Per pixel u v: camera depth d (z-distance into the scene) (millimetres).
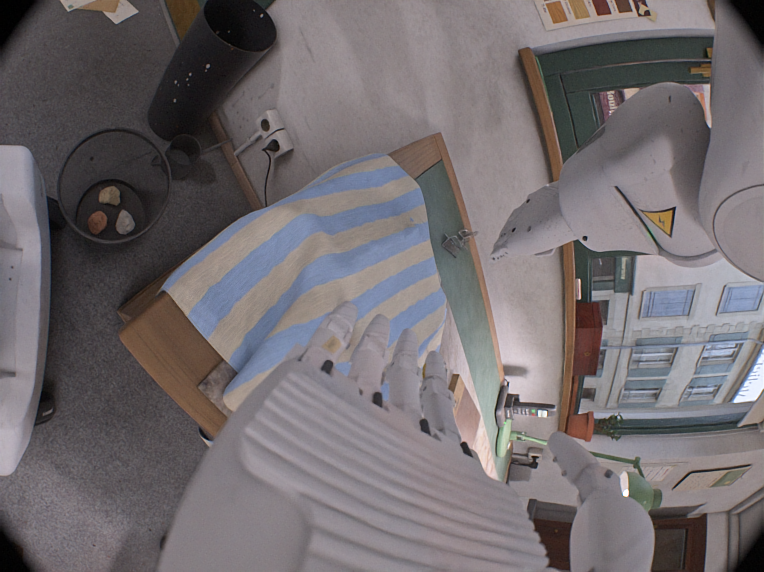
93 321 519
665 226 109
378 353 129
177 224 738
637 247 145
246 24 485
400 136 586
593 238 170
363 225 252
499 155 514
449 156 524
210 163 821
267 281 197
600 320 621
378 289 257
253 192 910
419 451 57
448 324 458
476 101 467
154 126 617
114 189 533
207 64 436
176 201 731
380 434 55
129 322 125
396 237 266
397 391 111
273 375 64
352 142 647
